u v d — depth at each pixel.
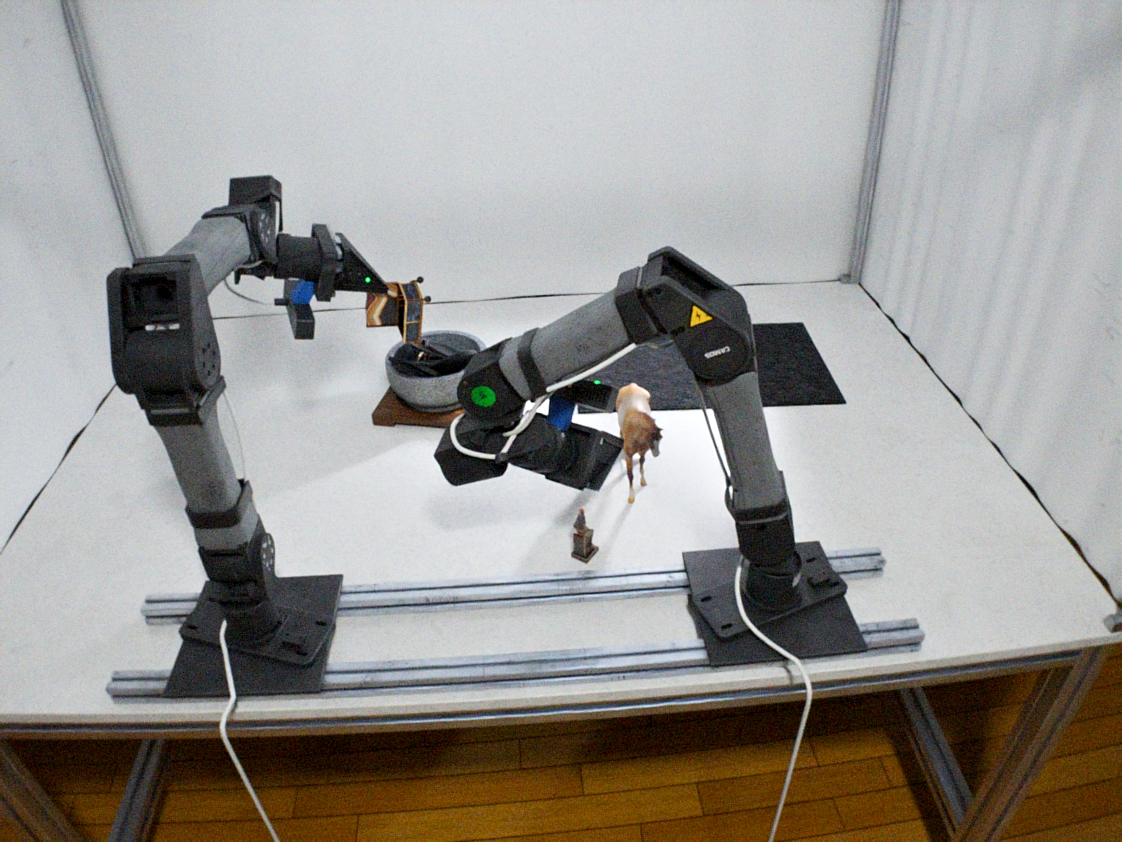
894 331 1.604
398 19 1.465
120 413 1.467
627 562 1.102
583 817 1.595
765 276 1.799
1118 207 0.949
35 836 1.109
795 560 0.957
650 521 1.168
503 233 1.713
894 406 1.383
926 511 1.155
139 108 1.521
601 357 0.813
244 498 0.882
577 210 1.691
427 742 1.756
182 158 1.581
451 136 1.589
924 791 1.589
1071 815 1.506
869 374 1.473
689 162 1.645
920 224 1.485
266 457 1.335
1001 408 1.254
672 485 1.234
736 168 1.656
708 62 1.537
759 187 1.687
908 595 1.023
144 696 0.921
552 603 1.041
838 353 1.540
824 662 0.944
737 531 0.902
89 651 0.994
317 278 1.067
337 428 1.398
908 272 1.550
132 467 1.325
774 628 0.947
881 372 1.477
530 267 1.762
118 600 1.070
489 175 1.640
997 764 1.181
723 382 0.795
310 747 1.751
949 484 1.203
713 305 0.778
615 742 1.739
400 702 0.924
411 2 1.450
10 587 1.093
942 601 1.011
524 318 1.709
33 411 1.274
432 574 1.097
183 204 1.634
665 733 1.751
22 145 1.267
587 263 1.758
